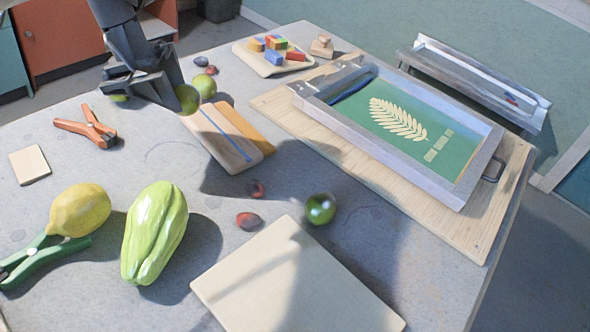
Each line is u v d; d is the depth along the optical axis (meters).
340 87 0.928
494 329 1.468
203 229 0.565
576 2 1.659
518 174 0.815
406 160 0.713
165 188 0.514
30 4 1.699
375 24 2.483
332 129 0.788
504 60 2.044
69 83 2.121
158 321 0.451
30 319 0.413
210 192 0.621
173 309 0.466
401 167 0.714
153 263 0.460
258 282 0.506
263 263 0.529
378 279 0.560
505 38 1.983
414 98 0.964
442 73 2.045
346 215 0.642
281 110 0.816
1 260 0.438
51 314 0.425
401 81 0.979
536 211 2.084
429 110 0.933
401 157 0.717
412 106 0.931
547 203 2.161
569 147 2.010
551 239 1.933
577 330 1.520
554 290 1.673
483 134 0.896
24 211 0.520
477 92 1.962
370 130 0.817
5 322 0.398
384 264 0.582
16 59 1.749
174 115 0.751
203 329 0.456
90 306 0.445
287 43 1.031
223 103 0.784
